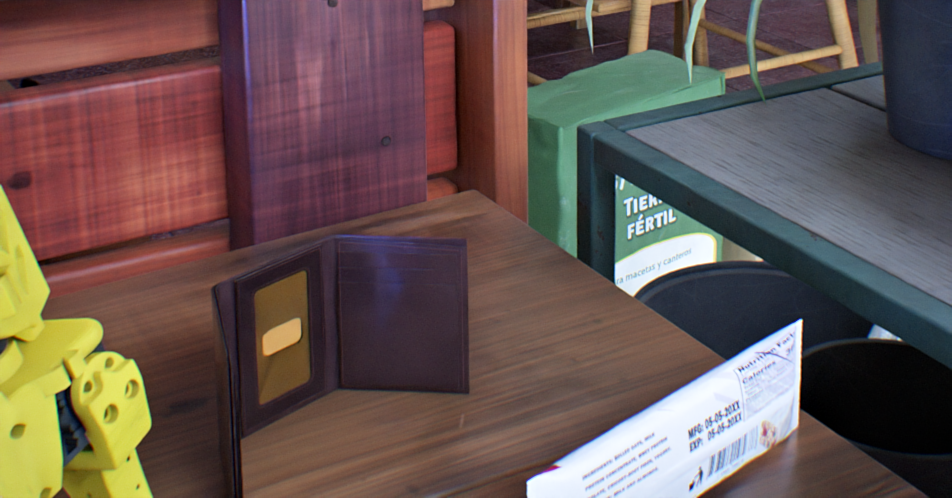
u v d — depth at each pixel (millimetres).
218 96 845
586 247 852
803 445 609
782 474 591
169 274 756
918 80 787
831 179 769
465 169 924
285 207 834
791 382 602
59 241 823
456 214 816
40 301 485
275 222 833
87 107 813
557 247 777
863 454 604
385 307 638
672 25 3701
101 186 827
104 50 810
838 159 793
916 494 580
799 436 615
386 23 837
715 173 777
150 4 816
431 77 904
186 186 849
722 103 872
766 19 3736
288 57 815
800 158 795
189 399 648
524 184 900
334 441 616
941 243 700
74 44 802
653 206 1959
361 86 839
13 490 445
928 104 786
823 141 816
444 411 634
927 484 792
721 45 3551
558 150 1845
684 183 766
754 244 723
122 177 831
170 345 691
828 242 701
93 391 470
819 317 1847
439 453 606
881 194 751
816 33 3627
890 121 820
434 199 835
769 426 594
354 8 826
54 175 814
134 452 494
